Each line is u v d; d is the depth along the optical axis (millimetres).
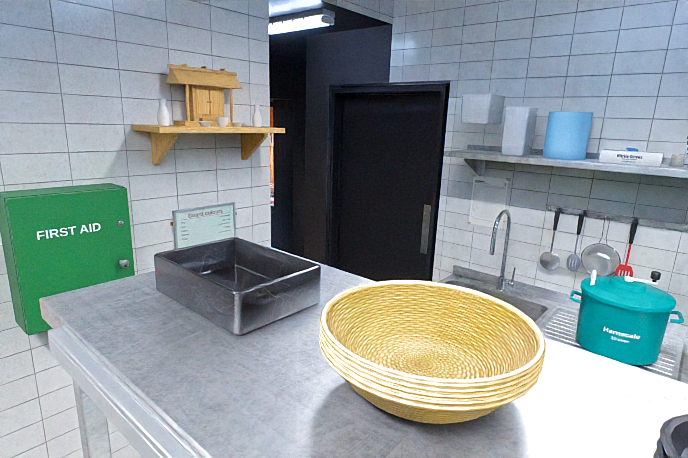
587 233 2237
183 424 350
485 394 306
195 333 496
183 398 382
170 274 571
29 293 1387
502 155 2159
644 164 1847
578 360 467
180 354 451
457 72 2549
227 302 489
